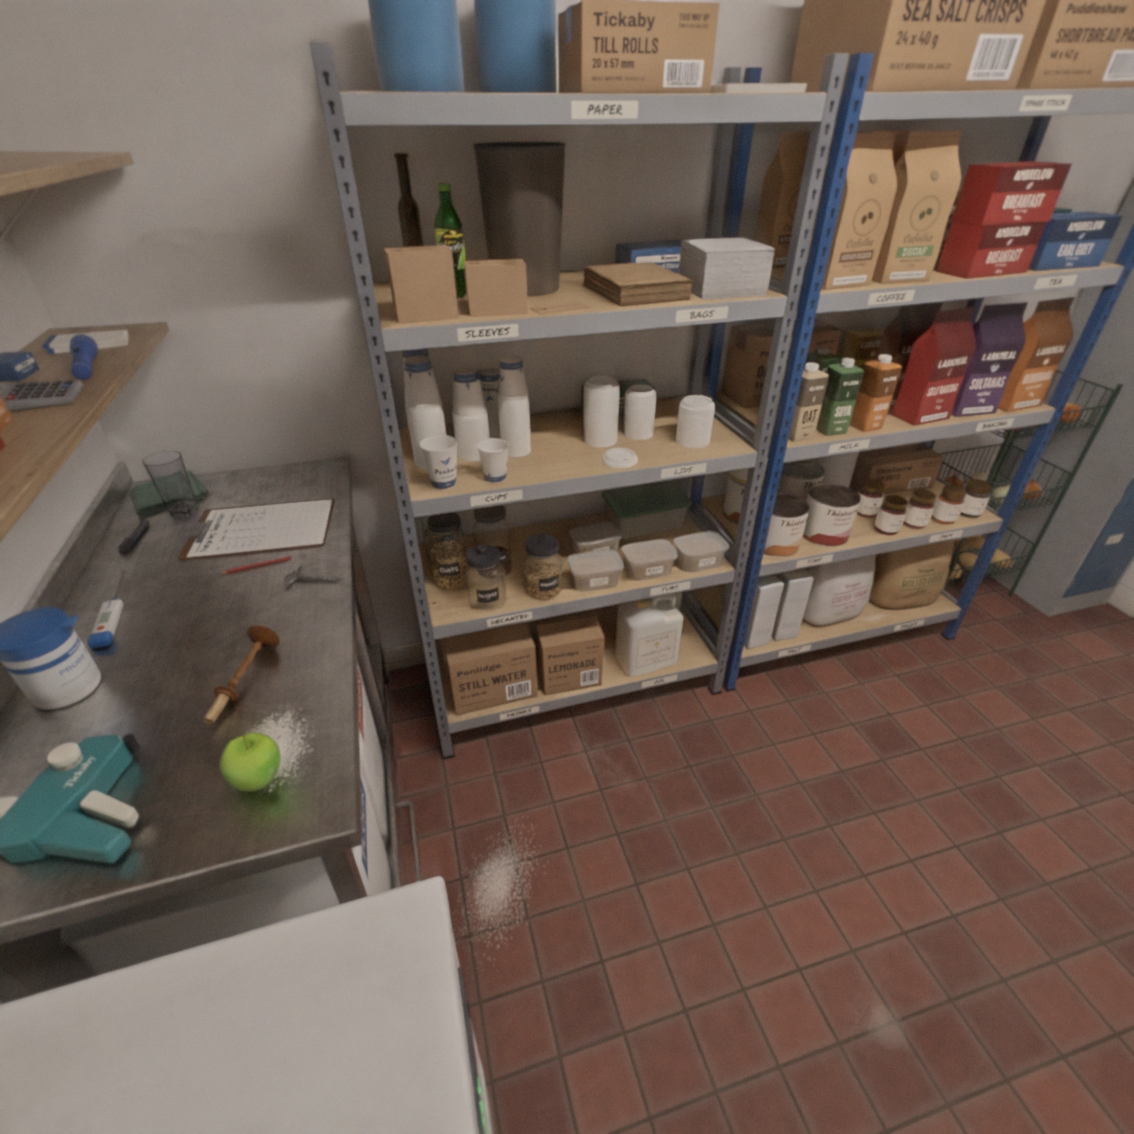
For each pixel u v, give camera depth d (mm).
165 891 844
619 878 1731
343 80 1416
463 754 2067
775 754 2064
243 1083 684
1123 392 2232
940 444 2564
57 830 852
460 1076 686
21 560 1232
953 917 1652
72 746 929
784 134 1615
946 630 2507
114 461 1698
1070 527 2481
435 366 1816
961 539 2436
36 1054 708
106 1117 664
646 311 1414
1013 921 1645
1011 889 1712
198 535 1495
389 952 786
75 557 1377
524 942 1600
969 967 1557
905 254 1553
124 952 1048
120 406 1647
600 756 2058
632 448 1744
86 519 1460
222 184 1456
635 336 1938
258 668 1149
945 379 1802
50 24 1253
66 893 822
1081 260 1699
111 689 1109
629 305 1424
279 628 1238
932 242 1552
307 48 1372
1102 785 1975
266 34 1343
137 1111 667
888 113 1330
